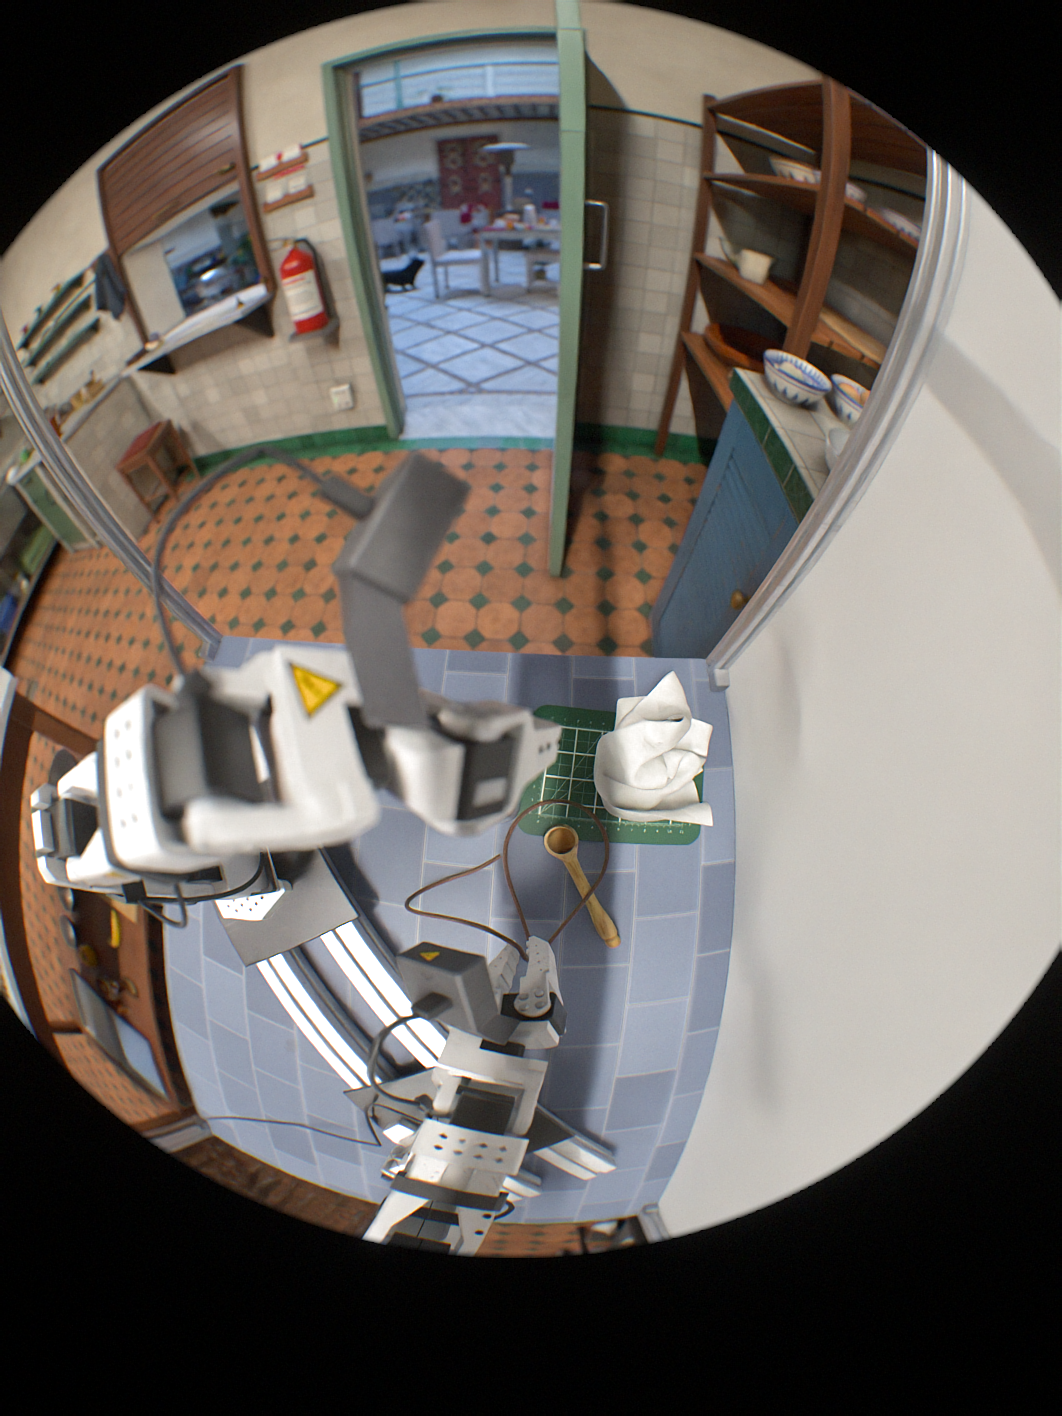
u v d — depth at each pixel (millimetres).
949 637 126
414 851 359
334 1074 212
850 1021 97
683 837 353
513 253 4624
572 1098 207
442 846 362
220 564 1591
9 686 369
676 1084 203
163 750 86
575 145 337
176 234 3114
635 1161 129
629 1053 237
